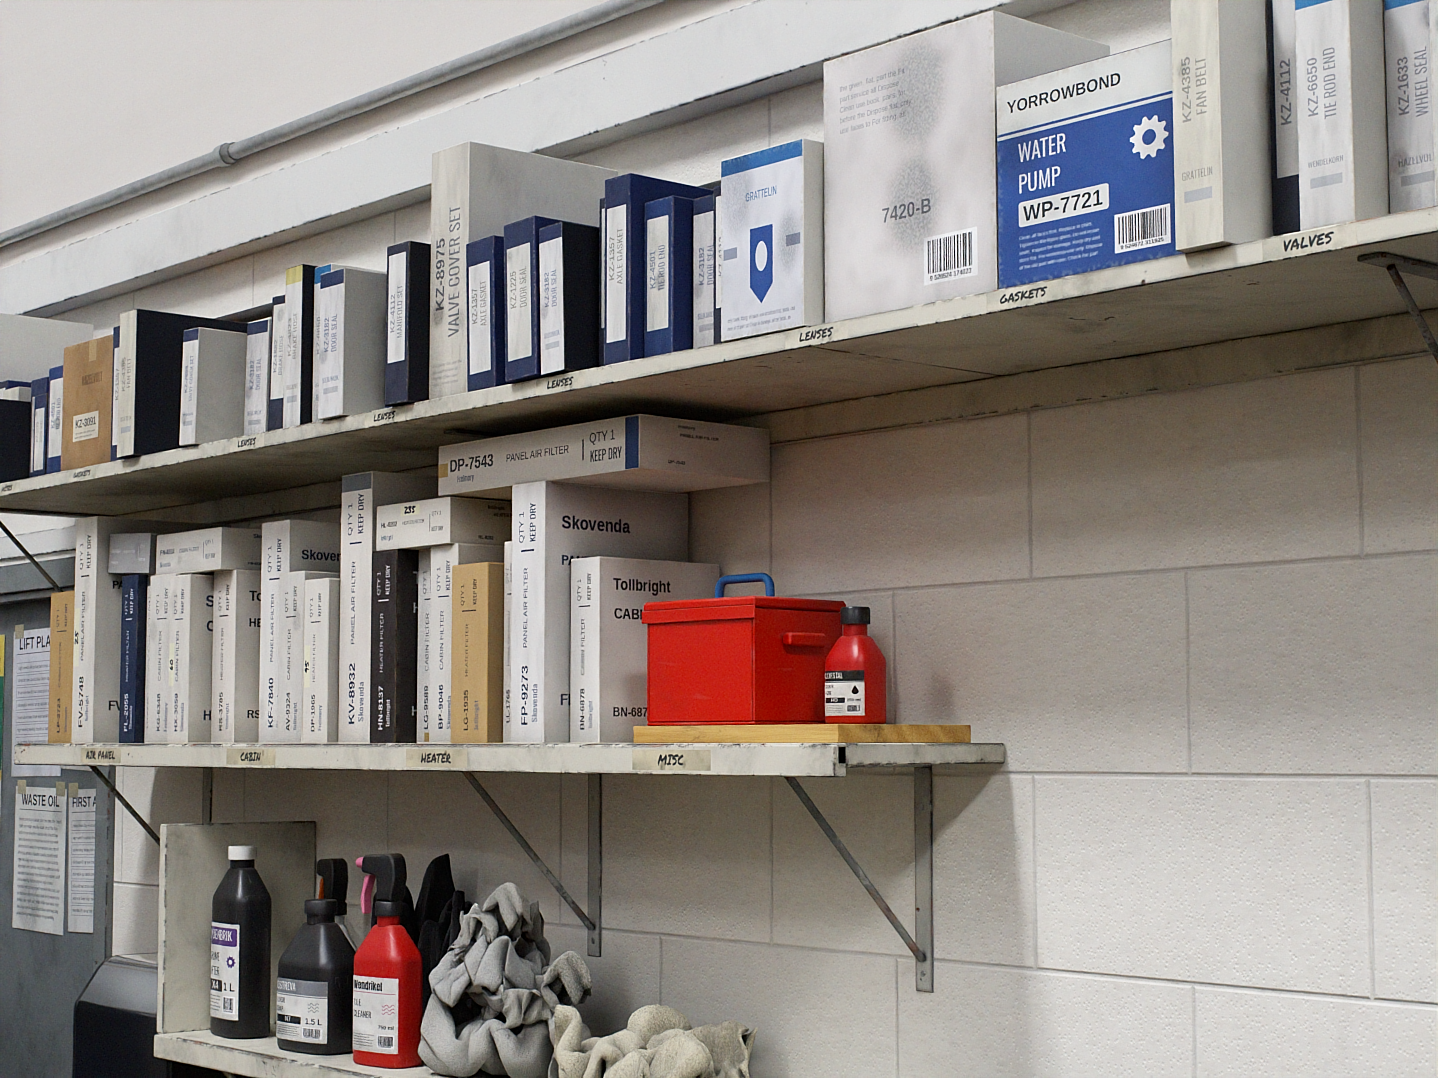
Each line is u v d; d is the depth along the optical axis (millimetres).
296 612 3153
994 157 2178
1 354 3937
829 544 2716
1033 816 2460
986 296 2146
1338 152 1876
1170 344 2308
